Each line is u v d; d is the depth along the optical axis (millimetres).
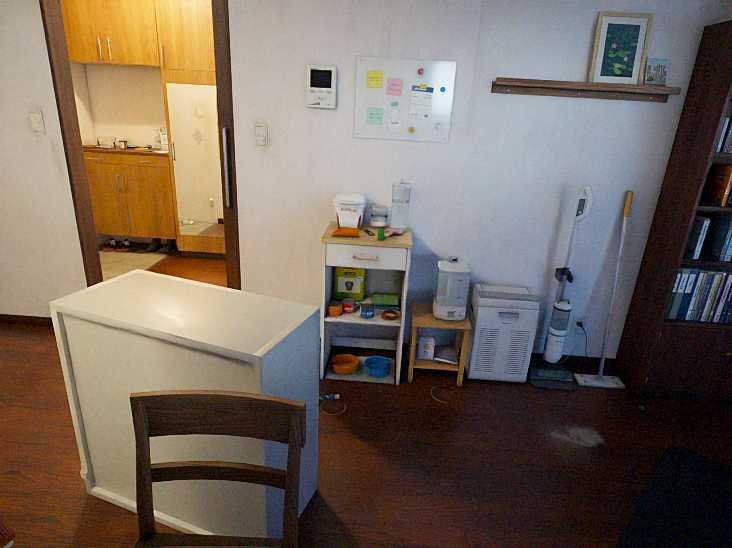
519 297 2384
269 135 2405
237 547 1041
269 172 2470
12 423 2034
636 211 2441
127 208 4000
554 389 2509
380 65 2253
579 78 2239
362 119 2343
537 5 2144
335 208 2347
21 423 2037
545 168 2390
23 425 2026
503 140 2354
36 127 2443
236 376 1291
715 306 2333
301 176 2469
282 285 2690
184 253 4184
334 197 2315
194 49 3540
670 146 2323
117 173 3899
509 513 1726
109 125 4121
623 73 2180
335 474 1859
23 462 1830
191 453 1461
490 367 2499
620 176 2384
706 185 2360
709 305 2313
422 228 2531
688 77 2213
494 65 2238
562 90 2250
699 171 2093
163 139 4013
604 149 2344
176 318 1391
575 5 2136
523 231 2508
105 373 1486
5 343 2645
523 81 2160
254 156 2445
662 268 2322
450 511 1720
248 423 1057
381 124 2346
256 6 2204
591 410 2350
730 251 2218
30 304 2818
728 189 2110
